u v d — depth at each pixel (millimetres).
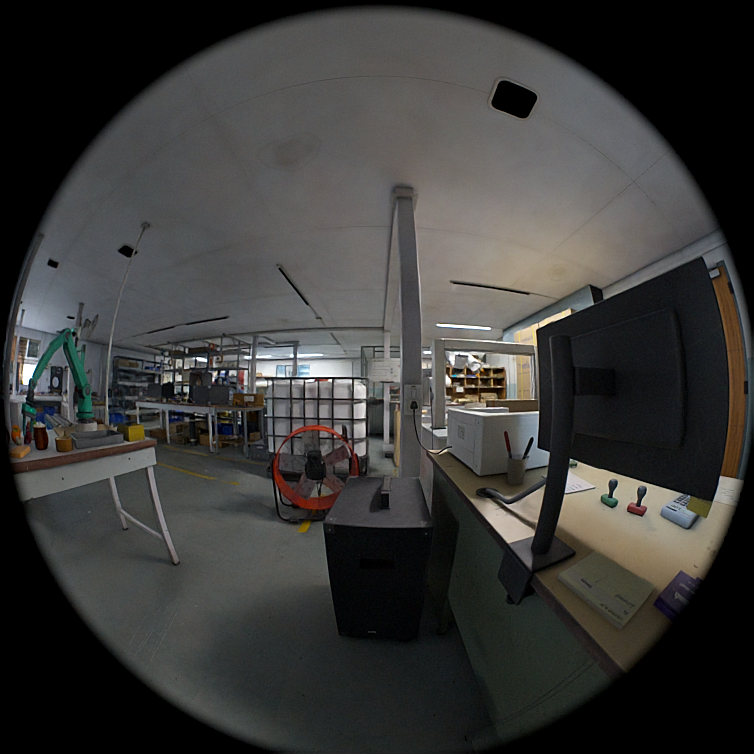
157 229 966
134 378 4604
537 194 928
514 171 807
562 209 965
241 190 964
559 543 230
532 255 1656
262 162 787
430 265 2134
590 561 161
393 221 1405
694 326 72
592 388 223
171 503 1314
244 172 821
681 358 98
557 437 235
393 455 3616
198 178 714
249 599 672
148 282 1639
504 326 3988
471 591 407
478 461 620
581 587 126
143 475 1600
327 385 2485
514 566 234
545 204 989
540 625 150
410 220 1128
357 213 1390
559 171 657
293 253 1859
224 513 1446
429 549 542
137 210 653
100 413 3105
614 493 312
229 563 894
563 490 223
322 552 1195
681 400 99
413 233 1124
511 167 784
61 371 1436
